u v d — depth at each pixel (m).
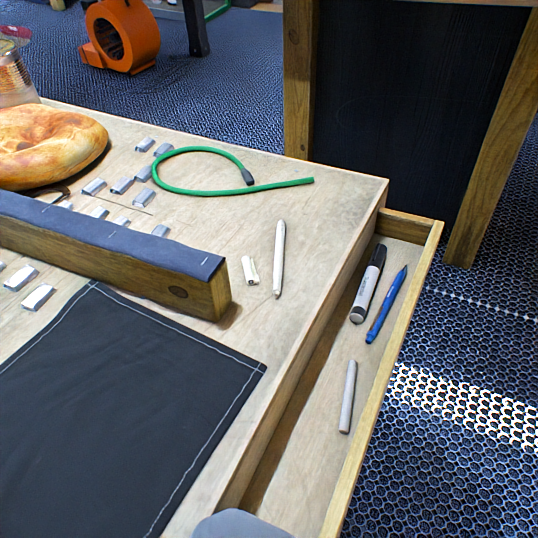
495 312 1.504
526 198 1.922
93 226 0.476
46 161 0.621
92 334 0.457
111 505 0.344
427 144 1.456
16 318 0.479
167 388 0.408
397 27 1.283
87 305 0.476
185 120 2.584
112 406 0.399
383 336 0.513
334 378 0.478
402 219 0.601
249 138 2.409
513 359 1.382
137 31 2.822
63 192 0.629
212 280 0.419
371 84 1.414
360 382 0.474
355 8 1.301
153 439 0.376
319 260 0.518
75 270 0.519
